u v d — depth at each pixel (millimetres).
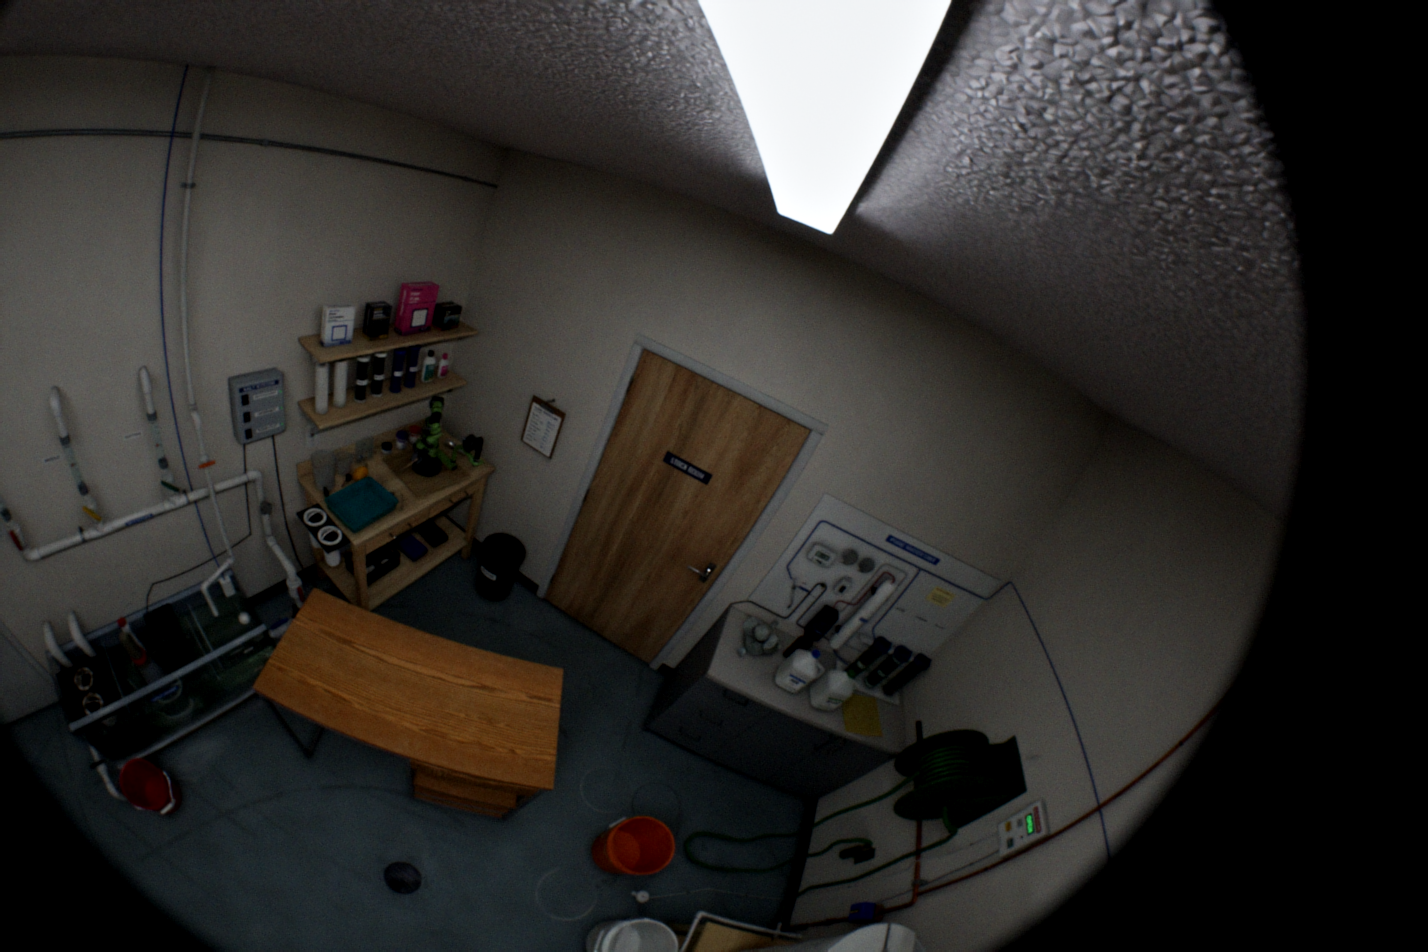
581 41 411
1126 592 572
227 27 404
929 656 1543
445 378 2413
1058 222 259
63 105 354
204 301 1103
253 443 1509
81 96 397
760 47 200
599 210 1999
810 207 622
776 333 1733
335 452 1987
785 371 1743
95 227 623
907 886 484
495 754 956
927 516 1518
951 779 621
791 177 490
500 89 762
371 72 770
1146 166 101
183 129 770
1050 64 110
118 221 693
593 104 708
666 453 2073
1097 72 85
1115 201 157
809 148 348
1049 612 925
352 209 1542
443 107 1153
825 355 1651
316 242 1459
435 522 2770
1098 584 731
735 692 1568
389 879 738
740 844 1241
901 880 534
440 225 2039
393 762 1313
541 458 2446
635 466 2170
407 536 2494
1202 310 127
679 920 803
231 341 1267
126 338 845
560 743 1727
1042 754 502
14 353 431
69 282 588
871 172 478
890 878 584
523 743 1024
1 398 392
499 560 2702
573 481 2371
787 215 806
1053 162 188
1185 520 419
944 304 1298
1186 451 452
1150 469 673
